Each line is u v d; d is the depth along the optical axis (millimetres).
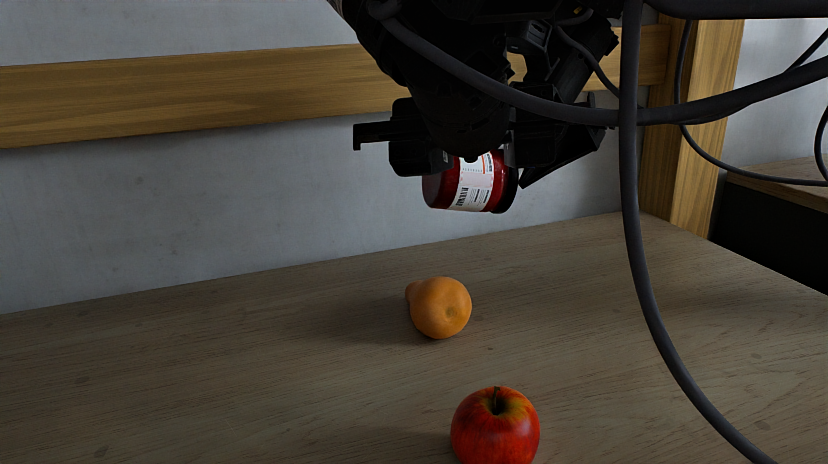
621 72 204
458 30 263
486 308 633
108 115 630
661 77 835
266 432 459
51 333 629
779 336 552
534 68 533
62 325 645
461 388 500
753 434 429
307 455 432
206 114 661
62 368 562
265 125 728
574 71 529
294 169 761
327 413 477
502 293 665
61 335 624
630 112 208
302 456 431
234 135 720
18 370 562
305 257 814
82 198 693
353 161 782
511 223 901
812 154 1050
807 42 948
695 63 784
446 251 791
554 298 647
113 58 648
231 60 648
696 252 746
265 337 598
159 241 742
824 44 960
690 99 804
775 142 1010
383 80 710
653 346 546
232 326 623
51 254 707
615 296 644
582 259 743
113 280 742
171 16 650
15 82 592
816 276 846
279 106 683
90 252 720
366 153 783
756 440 423
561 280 689
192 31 662
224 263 780
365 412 476
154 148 697
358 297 674
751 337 552
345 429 457
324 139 758
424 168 389
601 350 544
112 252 728
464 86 258
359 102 711
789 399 464
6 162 654
